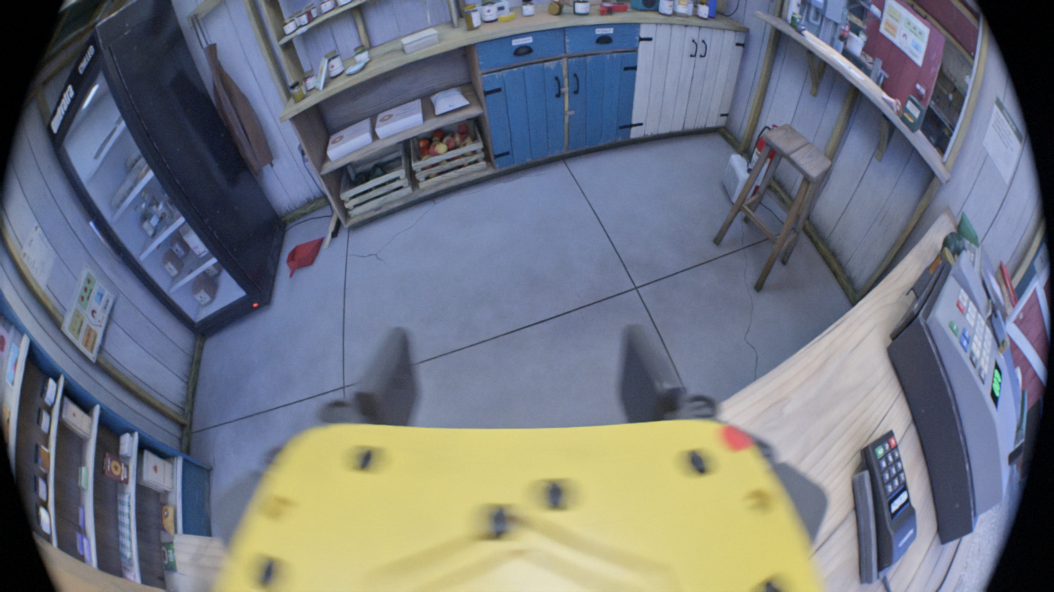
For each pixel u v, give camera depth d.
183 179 0.994
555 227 1.783
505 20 1.351
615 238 1.708
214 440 1.301
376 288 1.702
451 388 1.388
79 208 0.523
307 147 1.421
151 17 0.471
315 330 1.608
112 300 0.818
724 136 2.123
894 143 0.788
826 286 1.416
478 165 1.904
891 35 1.283
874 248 1.122
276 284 1.826
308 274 1.825
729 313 1.420
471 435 0.058
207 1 0.769
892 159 0.836
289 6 1.143
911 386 0.267
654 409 0.094
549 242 1.733
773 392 0.352
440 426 1.308
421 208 1.979
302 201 2.122
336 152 1.560
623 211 1.802
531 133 1.780
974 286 0.171
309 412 1.373
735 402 0.355
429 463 0.052
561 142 1.878
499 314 1.546
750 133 1.870
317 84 1.270
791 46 1.231
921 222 0.737
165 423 1.152
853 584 0.186
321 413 0.082
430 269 1.724
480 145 1.807
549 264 1.662
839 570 0.207
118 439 0.682
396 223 1.939
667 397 0.090
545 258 1.683
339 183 1.835
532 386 1.360
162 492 0.858
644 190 1.878
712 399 0.086
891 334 0.323
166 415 1.166
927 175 0.621
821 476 0.281
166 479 0.868
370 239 1.899
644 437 0.057
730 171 1.732
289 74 1.241
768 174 1.368
